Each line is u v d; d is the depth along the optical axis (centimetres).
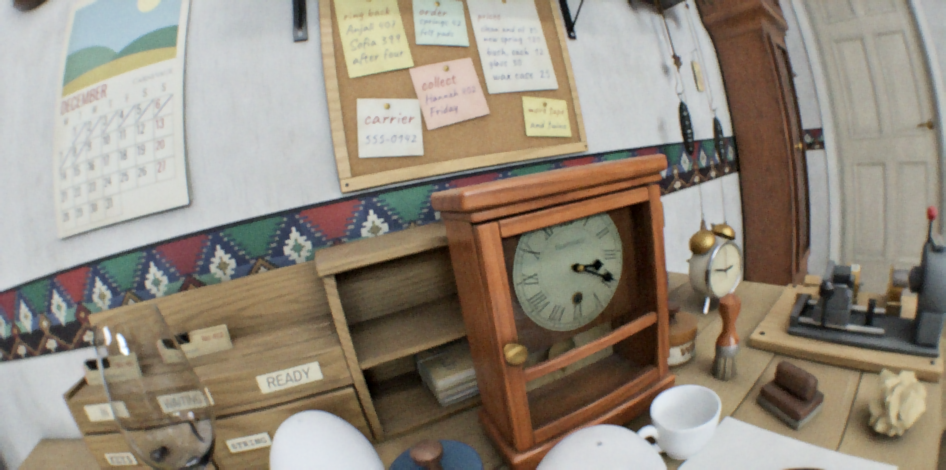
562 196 26.3
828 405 19.8
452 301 50.0
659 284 30.7
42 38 19.5
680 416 27.3
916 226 85.0
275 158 43.6
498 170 59.1
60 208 26.0
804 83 135.2
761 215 96.0
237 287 39.6
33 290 22.4
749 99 90.8
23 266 21.2
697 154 88.2
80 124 27.4
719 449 22.7
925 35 48.1
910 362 14.4
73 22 23.2
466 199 23.3
